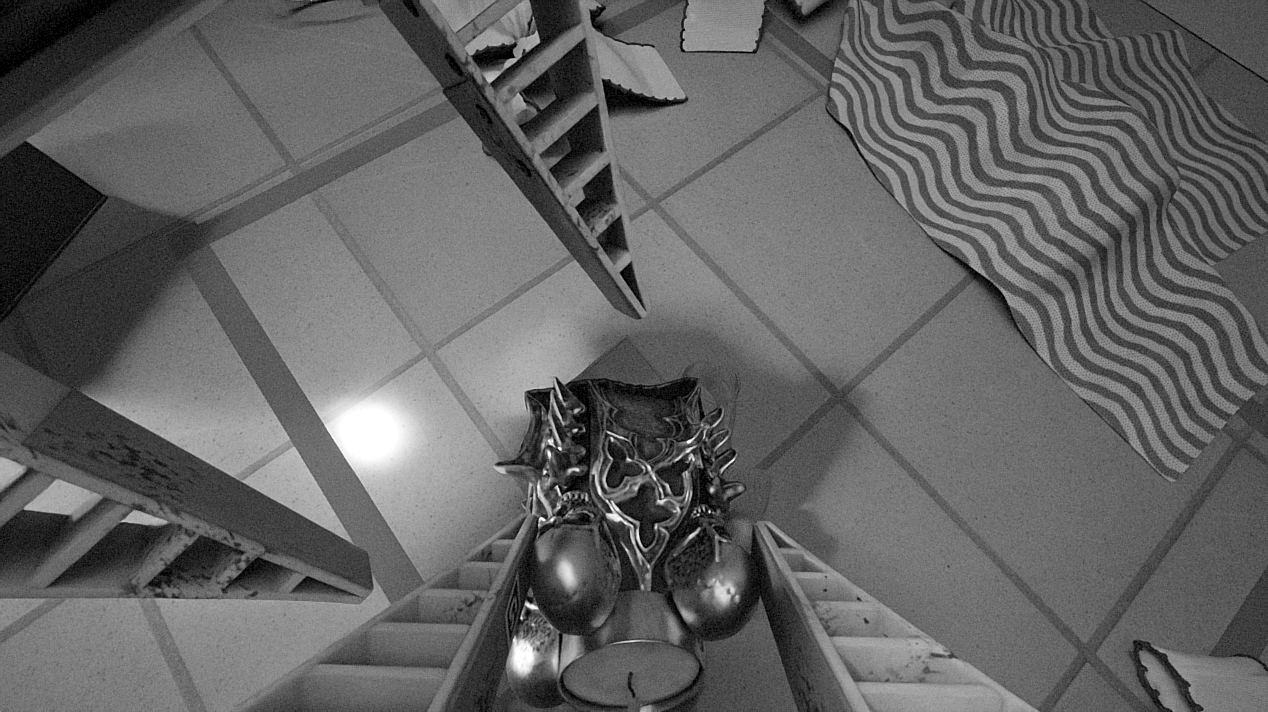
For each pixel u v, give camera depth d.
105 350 0.289
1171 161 0.330
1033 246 0.321
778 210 0.347
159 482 0.097
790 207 0.348
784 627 0.117
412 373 0.293
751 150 0.364
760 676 0.248
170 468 0.102
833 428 0.294
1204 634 0.265
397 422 0.283
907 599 0.264
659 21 0.406
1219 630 0.266
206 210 0.325
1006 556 0.274
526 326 0.307
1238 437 0.305
